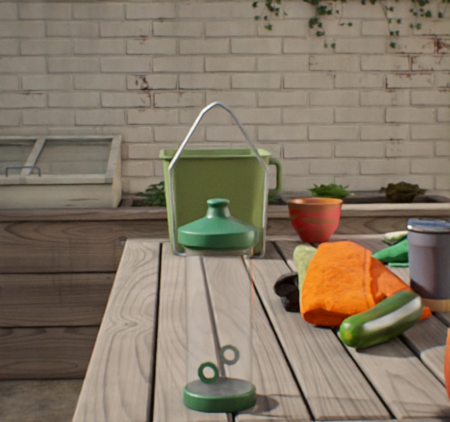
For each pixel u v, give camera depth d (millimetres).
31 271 3656
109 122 4360
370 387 1045
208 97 4368
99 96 4347
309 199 2130
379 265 1389
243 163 1872
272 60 4365
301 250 1485
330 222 2043
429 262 1395
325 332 1286
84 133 4359
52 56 4316
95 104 4348
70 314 3680
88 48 4318
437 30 4385
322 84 4388
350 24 4313
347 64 4384
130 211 3620
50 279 3662
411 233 1412
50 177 3717
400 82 4402
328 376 1082
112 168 3831
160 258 2034
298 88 4385
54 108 4343
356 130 4418
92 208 3720
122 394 1024
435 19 4381
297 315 1386
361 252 1403
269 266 1789
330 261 1377
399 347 1212
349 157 4434
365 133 4422
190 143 4391
